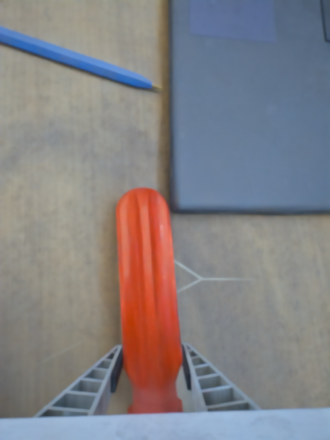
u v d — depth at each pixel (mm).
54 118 151
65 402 85
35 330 131
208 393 84
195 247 149
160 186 152
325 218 163
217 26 153
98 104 156
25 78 152
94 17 165
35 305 133
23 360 128
